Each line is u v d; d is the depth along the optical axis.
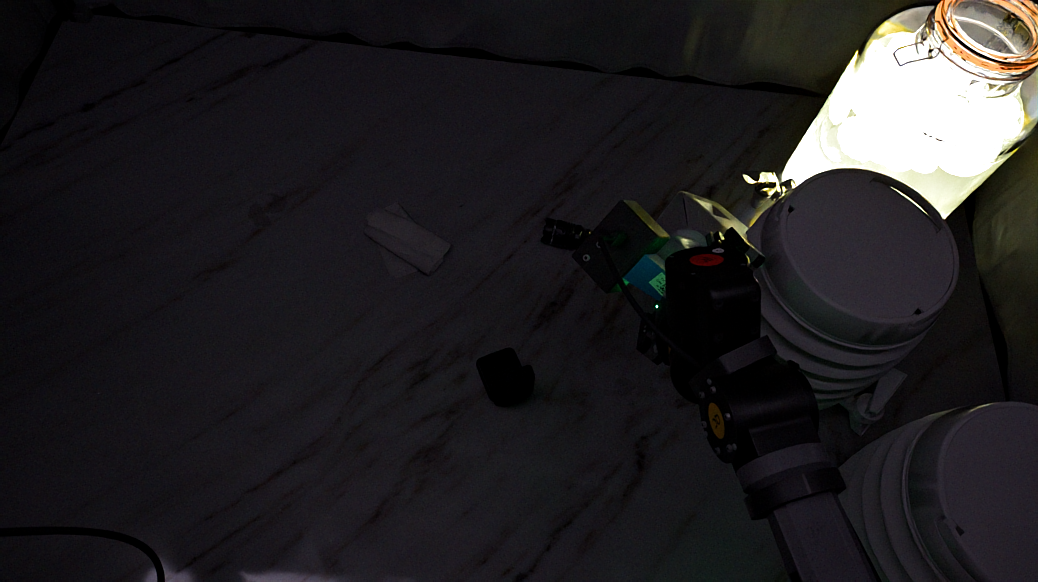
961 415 0.663
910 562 0.661
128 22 1.147
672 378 0.562
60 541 0.812
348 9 1.123
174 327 0.931
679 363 0.555
